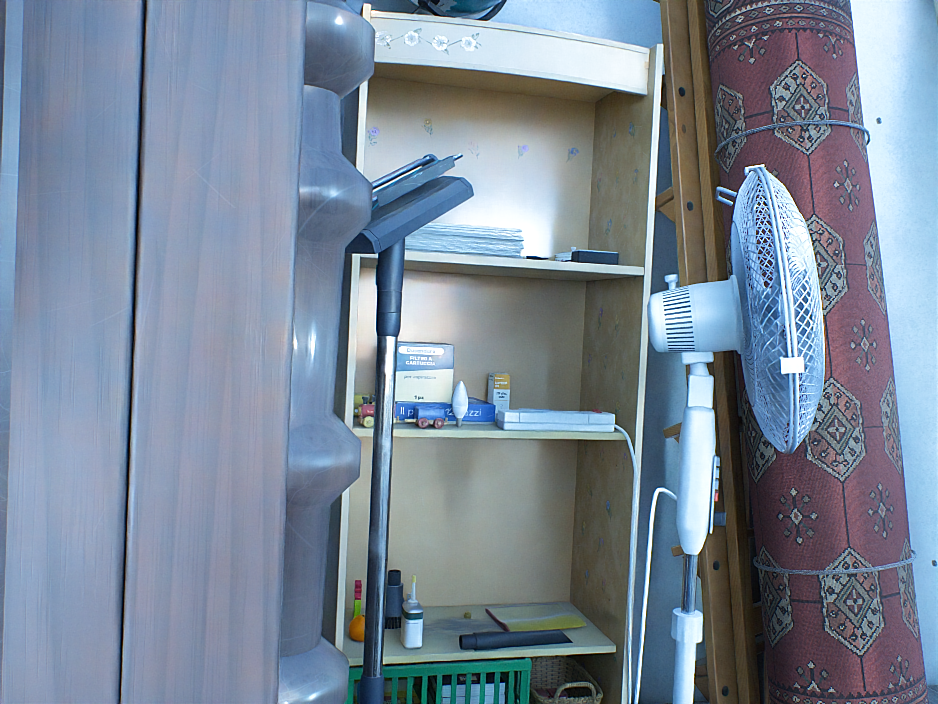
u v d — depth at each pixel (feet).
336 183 0.751
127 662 0.672
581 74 5.756
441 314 6.669
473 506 6.795
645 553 7.244
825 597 5.153
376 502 4.507
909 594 5.368
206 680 0.686
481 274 6.708
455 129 6.636
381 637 4.548
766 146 5.501
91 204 0.651
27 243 0.642
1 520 0.643
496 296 6.770
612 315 6.396
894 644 5.177
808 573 5.177
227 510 0.685
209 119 0.669
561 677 6.690
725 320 4.291
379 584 4.522
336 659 0.817
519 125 6.759
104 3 0.648
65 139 0.645
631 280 6.090
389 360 4.487
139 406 0.666
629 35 7.019
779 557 5.328
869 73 7.581
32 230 0.642
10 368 0.642
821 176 5.432
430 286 6.639
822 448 5.231
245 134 0.676
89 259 0.653
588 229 6.934
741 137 5.618
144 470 0.668
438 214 4.436
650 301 4.476
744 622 5.859
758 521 5.521
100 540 0.663
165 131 0.662
